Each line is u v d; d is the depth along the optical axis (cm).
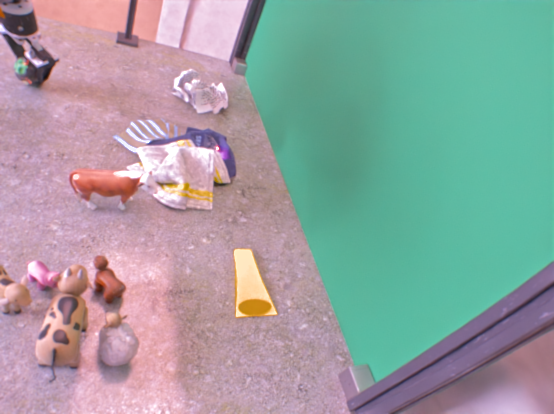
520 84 37.4
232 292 59.4
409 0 52.9
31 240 52.2
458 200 43.8
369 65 60.6
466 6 43.9
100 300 50.4
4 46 80.4
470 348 37.6
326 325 62.1
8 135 63.5
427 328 46.5
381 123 57.0
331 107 70.0
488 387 57.1
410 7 52.7
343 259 63.2
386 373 52.3
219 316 55.6
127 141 74.1
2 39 81.9
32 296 47.0
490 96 40.7
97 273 49.2
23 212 54.6
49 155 64.2
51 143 66.2
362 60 62.4
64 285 42.1
